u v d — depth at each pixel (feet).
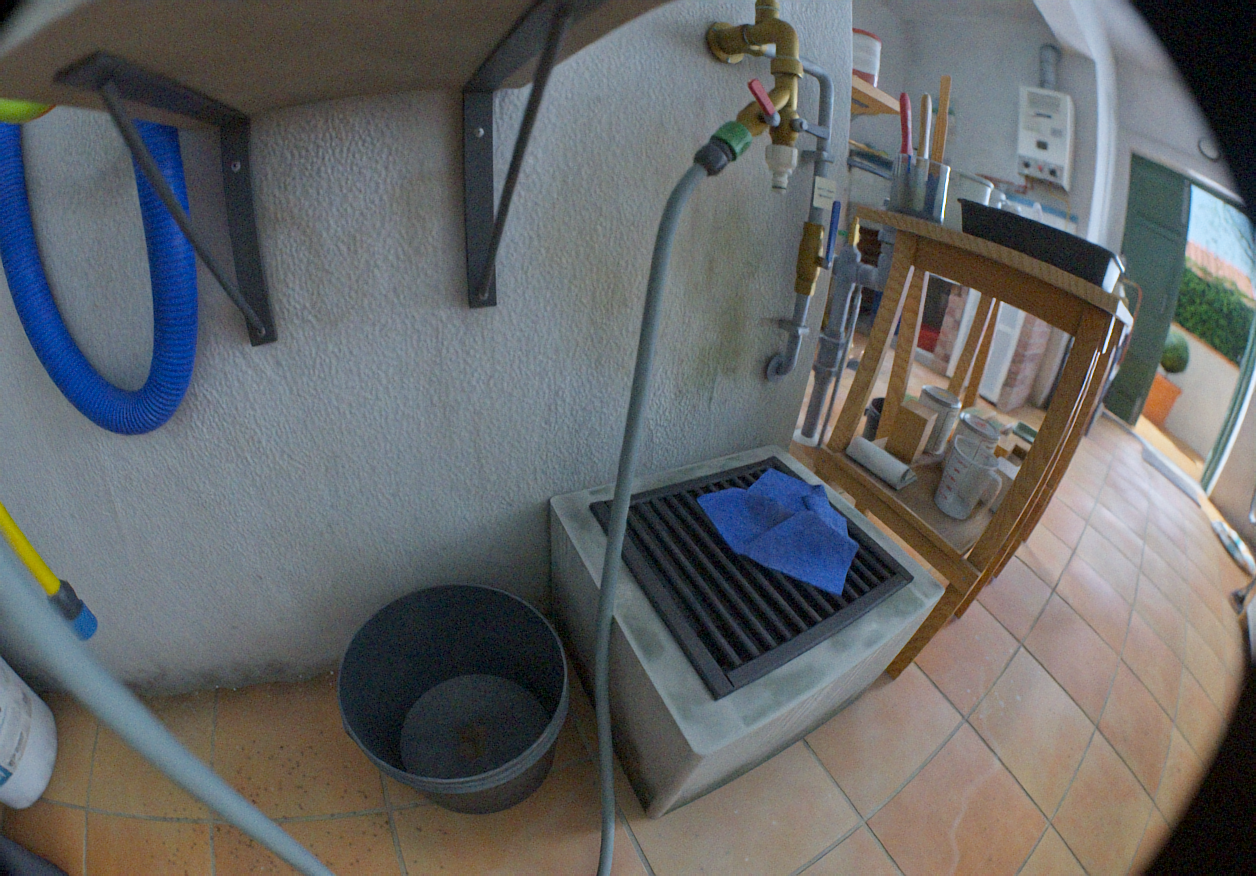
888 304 2.228
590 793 1.798
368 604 2.138
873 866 1.253
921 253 1.980
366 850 1.426
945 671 2.148
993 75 4.396
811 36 1.387
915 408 2.426
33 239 0.681
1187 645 1.279
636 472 2.339
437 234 1.429
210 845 1.185
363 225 1.307
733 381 2.282
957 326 6.238
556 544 2.217
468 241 1.433
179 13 0.257
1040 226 1.078
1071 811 0.954
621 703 1.721
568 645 2.417
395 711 1.975
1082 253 0.932
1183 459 4.504
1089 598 2.297
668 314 1.932
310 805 1.558
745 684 1.321
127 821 1.055
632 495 2.160
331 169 1.166
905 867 1.188
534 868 1.460
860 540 1.881
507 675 2.311
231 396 1.394
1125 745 1.052
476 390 1.778
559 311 1.748
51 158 0.609
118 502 1.331
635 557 1.817
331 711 2.046
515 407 1.887
